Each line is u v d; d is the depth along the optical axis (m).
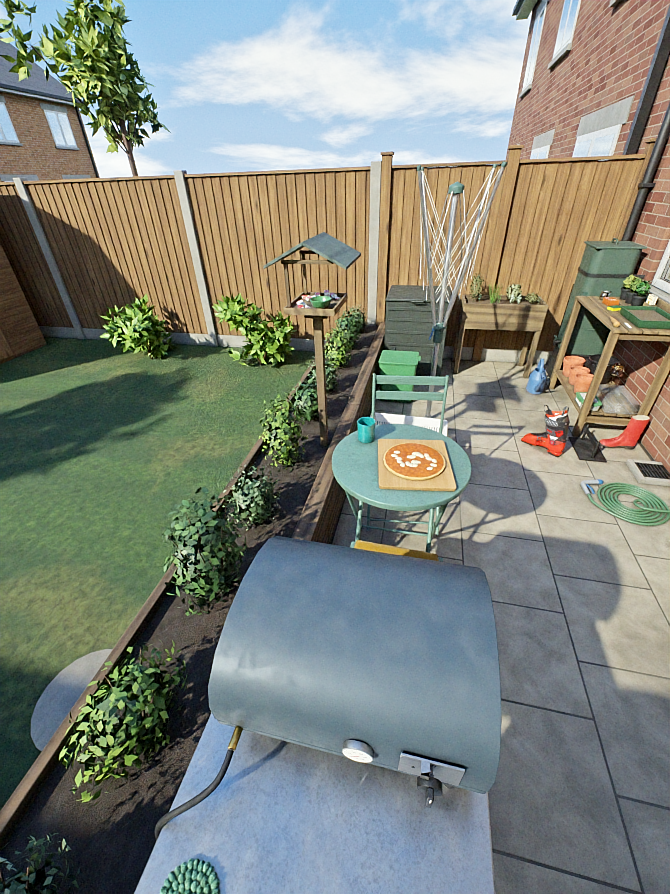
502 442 3.018
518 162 3.321
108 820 1.017
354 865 0.646
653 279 3.111
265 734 0.727
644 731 1.439
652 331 2.524
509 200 3.480
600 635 1.741
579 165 3.267
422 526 2.317
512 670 1.629
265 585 0.792
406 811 0.699
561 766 1.361
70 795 1.061
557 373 3.556
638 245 3.131
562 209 3.458
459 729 0.619
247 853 0.661
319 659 0.689
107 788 1.071
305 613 0.743
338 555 0.879
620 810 1.265
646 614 1.816
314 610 0.747
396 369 3.409
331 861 0.650
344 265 1.652
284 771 0.751
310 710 0.663
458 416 3.365
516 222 3.583
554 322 3.981
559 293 3.821
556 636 1.743
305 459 2.312
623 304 3.049
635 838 1.209
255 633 0.726
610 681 1.583
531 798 1.294
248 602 0.766
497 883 1.141
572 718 1.480
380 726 0.639
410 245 3.886
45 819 1.022
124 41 5.296
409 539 2.237
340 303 1.906
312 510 1.887
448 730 0.622
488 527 2.294
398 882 0.629
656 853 1.181
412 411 3.461
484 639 0.689
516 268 3.788
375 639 0.699
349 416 2.627
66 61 4.744
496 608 1.865
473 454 2.899
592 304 3.075
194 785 0.738
